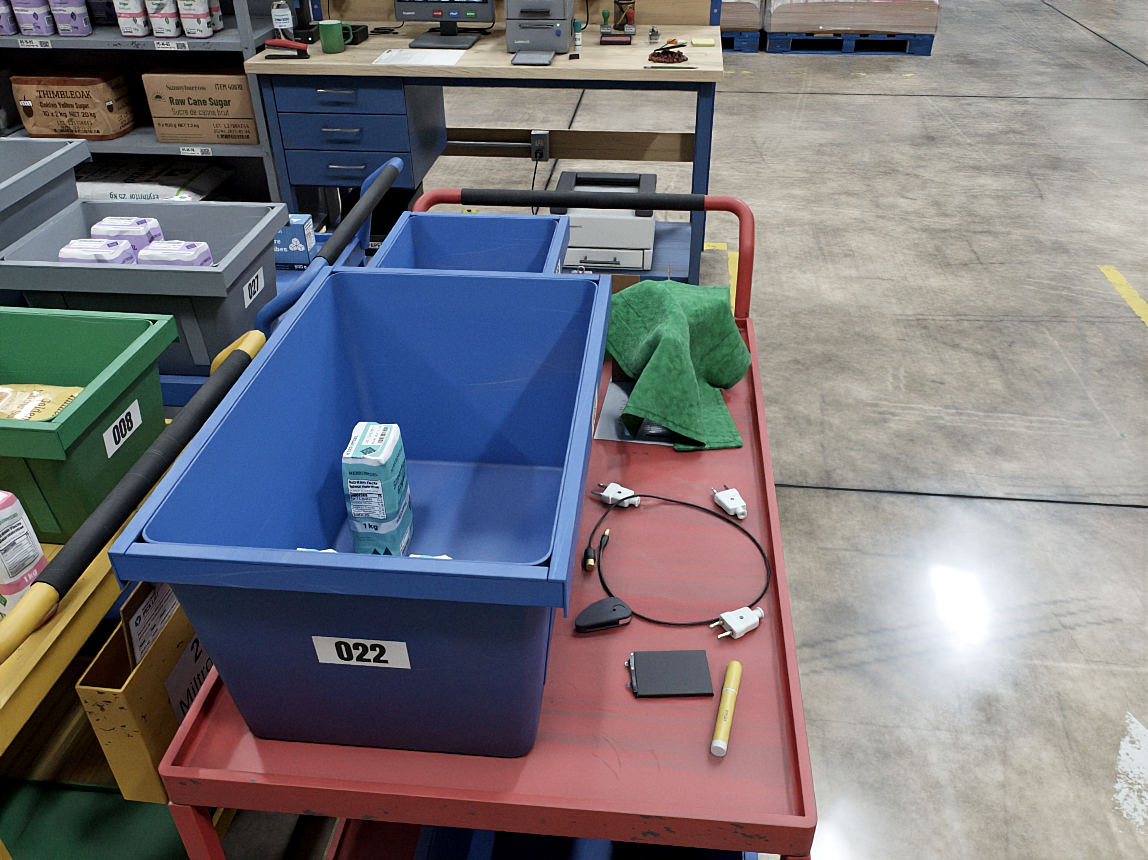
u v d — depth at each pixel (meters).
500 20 3.687
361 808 0.955
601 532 1.297
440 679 0.916
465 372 1.352
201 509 0.941
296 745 1.011
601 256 3.554
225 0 3.753
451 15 3.338
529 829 0.947
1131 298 3.697
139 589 1.131
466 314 1.309
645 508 1.340
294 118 3.310
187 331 1.593
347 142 3.336
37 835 1.546
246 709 0.982
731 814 0.913
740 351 1.561
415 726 0.972
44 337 1.395
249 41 3.343
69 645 1.141
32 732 1.738
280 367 1.128
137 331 1.370
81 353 1.400
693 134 3.847
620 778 0.973
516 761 0.992
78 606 1.157
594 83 3.143
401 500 1.202
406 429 1.407
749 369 1.652
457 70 3.122
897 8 6.942
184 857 1.512
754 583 1.211
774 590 1.195
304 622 0.880
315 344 1.232
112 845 1.530
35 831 1.553
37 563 1.127
